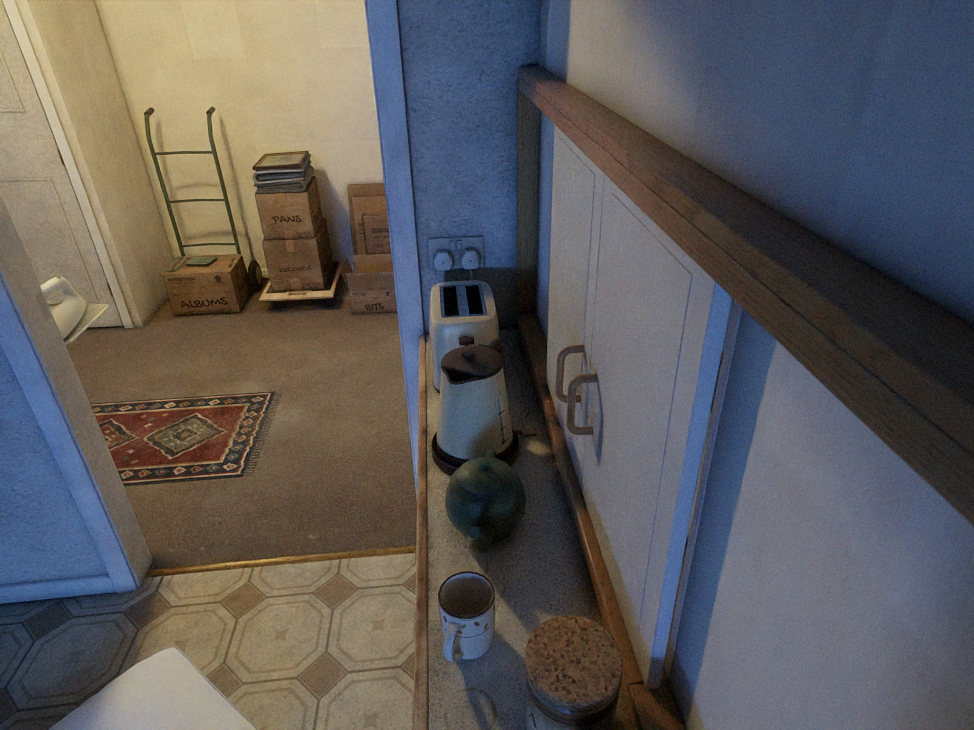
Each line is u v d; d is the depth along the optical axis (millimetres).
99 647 1973
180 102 3915
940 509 340
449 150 1535
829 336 338
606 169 746
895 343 296
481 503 1020
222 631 2006
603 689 711
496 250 1674
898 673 382
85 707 1639
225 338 3728
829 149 413
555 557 1055
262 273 4486
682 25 634
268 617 2045
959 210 316
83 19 3494
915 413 281
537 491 1194
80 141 3360
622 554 848
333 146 4116
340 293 4265
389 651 1928
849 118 392
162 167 4093
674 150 659
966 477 257
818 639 462
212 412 3053
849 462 411
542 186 1499
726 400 582
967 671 332
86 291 3740
